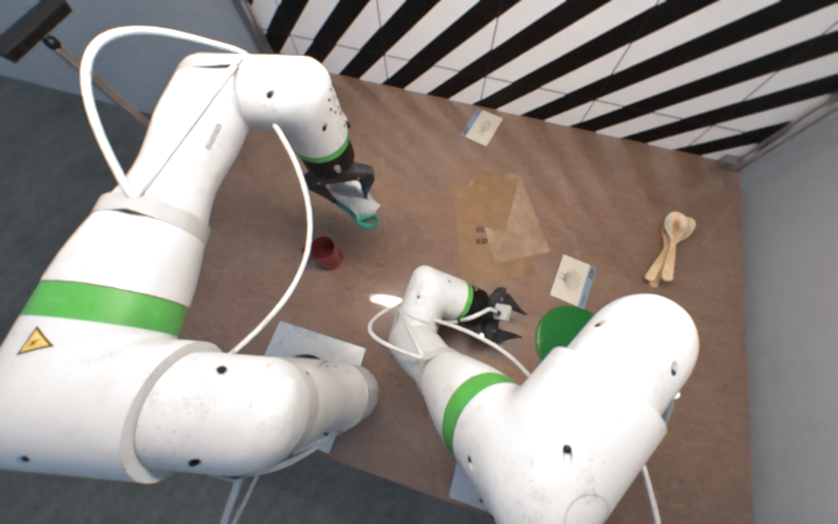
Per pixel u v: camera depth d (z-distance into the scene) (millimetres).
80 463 240
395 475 791
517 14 865
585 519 249
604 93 999
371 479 1470
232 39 1374
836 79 786
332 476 1476
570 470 255
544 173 1087
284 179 1091
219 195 1073
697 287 945
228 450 242
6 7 1632
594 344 320
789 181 1106
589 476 254
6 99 2292
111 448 235
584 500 250
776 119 916
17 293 1795
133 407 243
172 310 334
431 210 1044
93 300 283
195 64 410
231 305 943
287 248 1004
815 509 797
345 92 1223
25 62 2096
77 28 1617
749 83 852
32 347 259
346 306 938
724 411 832
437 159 1112
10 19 1715
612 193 1058
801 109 872
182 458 246
